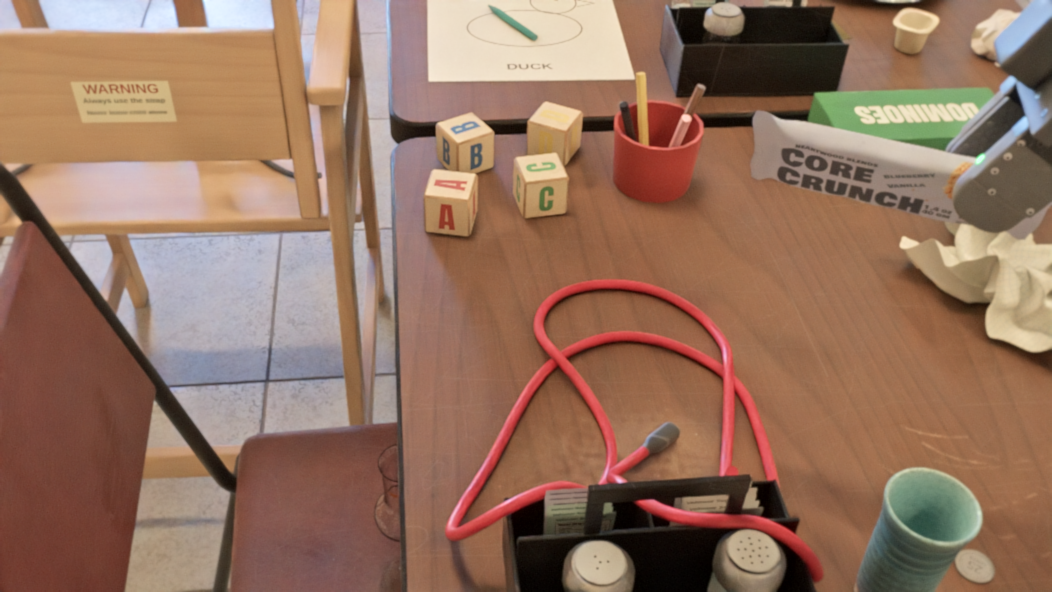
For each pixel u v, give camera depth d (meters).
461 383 0.772
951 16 1.227
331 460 1.073
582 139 1.013
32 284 0.816
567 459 0.723
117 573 0.826
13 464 0.726
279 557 0.987
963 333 0.829
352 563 0.985
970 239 0.876
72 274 0.895
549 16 1.194
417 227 0.905
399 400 0.759
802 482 0.715
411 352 0.794
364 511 1.028
